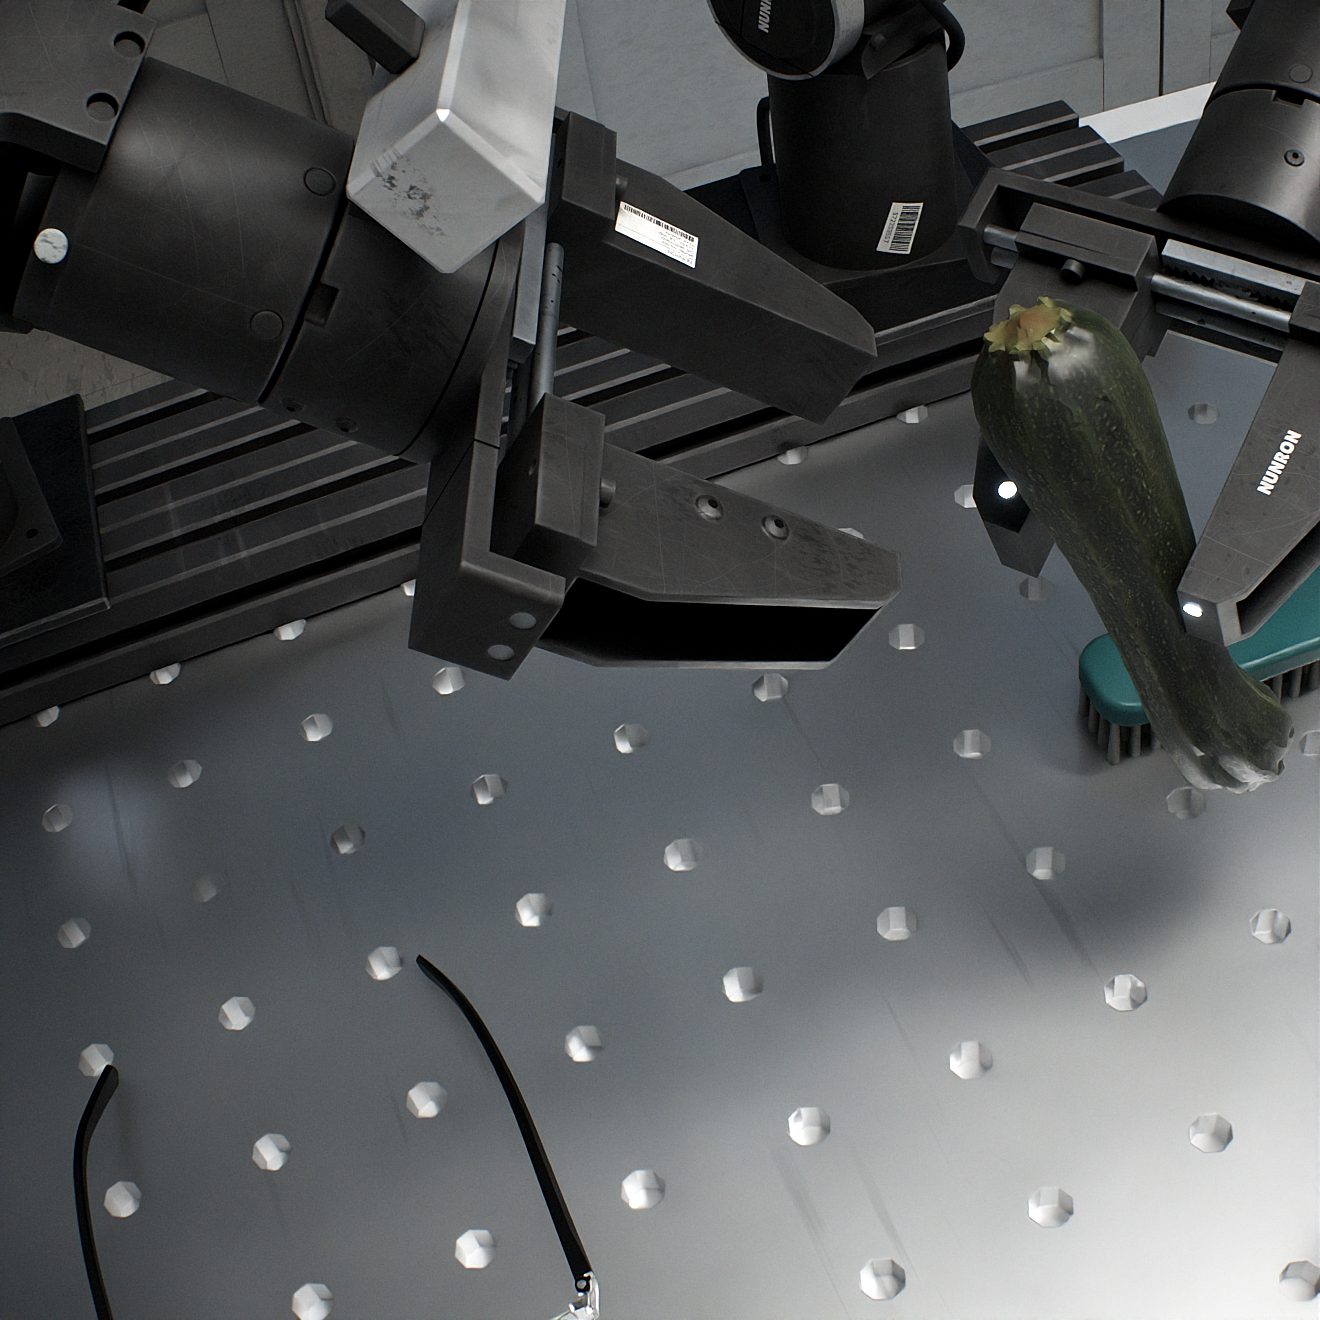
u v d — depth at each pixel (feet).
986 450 1.454
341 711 2.072
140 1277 1.567
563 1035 1.741
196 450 2.229
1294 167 1.428
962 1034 1.701
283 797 1.987
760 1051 1.710
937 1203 1.576
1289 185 1.422
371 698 2.083
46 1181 1.647
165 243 1.058
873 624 2.092
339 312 1.106
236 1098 1.710
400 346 1.125
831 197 2.231
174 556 2.092
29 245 1.157
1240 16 1.643
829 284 2.286
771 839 1.890
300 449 2.208
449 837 1.929
